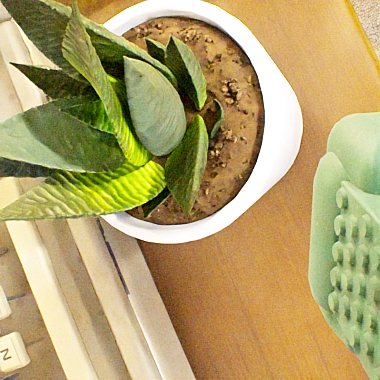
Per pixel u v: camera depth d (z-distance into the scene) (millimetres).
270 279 214
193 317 228
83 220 204
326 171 80
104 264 202
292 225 209
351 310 76
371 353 71
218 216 155
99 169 141
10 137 127
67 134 139
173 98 129
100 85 100
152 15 163
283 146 158
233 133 152
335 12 198
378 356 67
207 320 226
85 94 158
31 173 153
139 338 199
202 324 227
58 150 134
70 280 216
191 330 229
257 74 154
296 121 183
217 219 156
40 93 213
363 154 74
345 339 85
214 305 224
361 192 74
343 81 198
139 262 220
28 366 228
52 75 148
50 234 219
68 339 200
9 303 231
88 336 214
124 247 216
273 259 213
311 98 203
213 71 153
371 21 884
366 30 888
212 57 153
